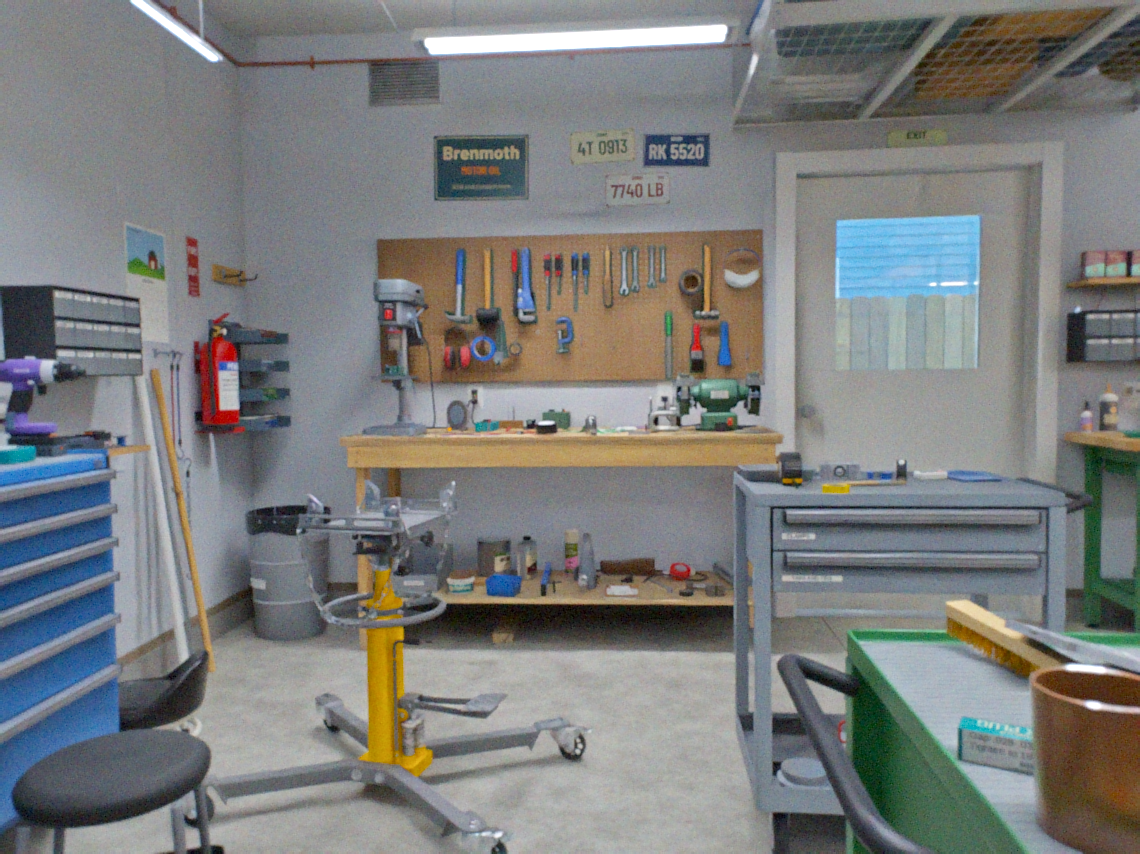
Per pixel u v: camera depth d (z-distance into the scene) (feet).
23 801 5.508
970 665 3.032
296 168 14.118
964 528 6.527
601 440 11.874
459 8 13.022
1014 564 6.429
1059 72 11.889
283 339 13.959
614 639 12.786
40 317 8.851
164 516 11.145
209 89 13.173
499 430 13.294
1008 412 13.767
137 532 11.173
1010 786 2.160
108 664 7.927
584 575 12.584
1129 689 2.012
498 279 13.879
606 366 13.820
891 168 13.400
